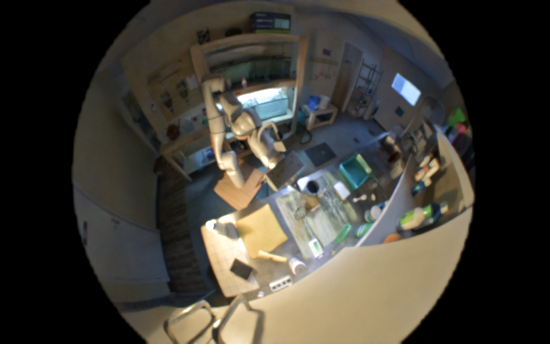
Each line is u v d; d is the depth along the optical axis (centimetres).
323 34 99.6
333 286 10.7
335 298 8.0
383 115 254.0
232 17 53.9
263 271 53.9
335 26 83.1
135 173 104.3
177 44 48.9
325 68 162.5
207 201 164.8
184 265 109.8
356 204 72.8
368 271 8.5
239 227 66.6
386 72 159.6
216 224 53.2
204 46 55.2
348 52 139.5
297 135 235.3
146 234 92.8
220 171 192.1
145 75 47.2
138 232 76.9
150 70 48.3
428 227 12.2
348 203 73.3
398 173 73.4
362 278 8.2
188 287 91.8
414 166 35.3
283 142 24.2
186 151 175.6
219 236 63.1
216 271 51.5
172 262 107.1
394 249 7.5
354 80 207.0
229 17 52.5
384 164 92.9
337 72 174.9
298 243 62.1
